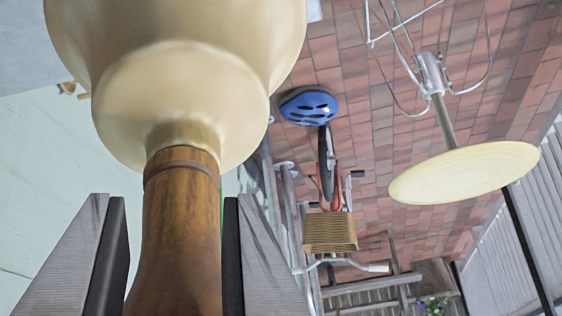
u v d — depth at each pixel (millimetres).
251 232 69
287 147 2711
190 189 102
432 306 5431
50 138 864
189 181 103
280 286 62
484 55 2173
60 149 889
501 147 1054
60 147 890
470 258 5189
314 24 1847
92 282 61
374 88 2294
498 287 4295
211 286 85
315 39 1924
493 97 2514
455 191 1245
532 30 2056
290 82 2163
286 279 63
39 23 477
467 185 1219
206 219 99
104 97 120
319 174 2454
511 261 3775
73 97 975
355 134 2679
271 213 2193
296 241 2689
